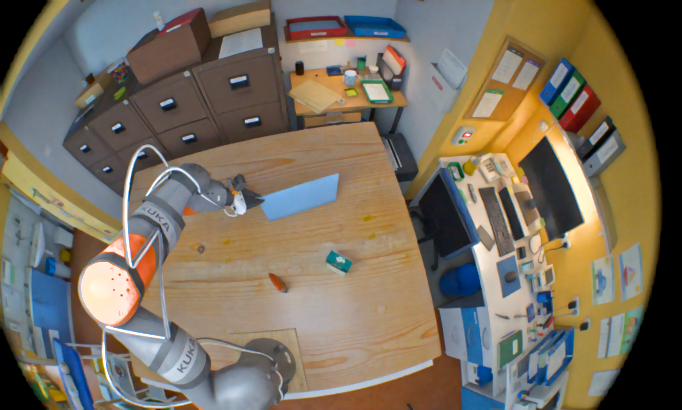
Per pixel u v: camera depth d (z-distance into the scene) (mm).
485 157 1183
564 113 547
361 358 787
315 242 993
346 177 1121
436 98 1032
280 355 713
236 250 977
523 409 461
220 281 918
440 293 1618
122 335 238
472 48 678
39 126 436
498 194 1158
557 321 744
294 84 1497
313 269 946
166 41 633
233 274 933
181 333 354
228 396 365
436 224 1211
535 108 867
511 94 774
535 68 572
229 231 1013
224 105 1061
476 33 605
